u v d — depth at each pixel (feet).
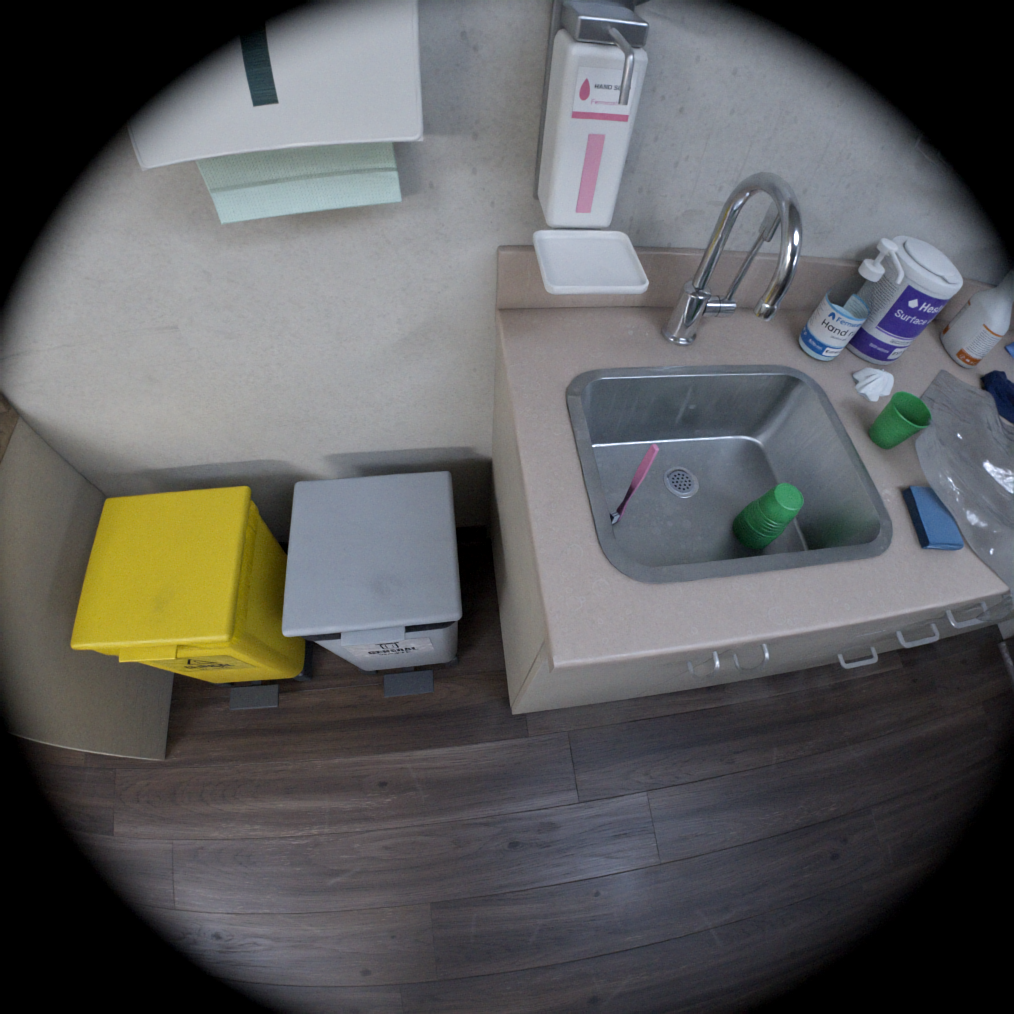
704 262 2.074
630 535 2.408
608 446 2.665
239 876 3.417
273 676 3.829
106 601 2.611
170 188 1.702
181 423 2.909
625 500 2.263
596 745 4.139
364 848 3.621
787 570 1.856
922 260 2.030
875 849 3.787
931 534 1.924
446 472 3.213
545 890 3.573
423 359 2.763
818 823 3.900
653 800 3.949
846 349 2.545
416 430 3.316
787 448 2.555
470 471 3.852
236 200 1.643
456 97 1.620
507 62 1.532
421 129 1.378
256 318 2.345
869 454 2.184
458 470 3.818
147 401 2.694
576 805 3.897
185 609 2.638
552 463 2.016
